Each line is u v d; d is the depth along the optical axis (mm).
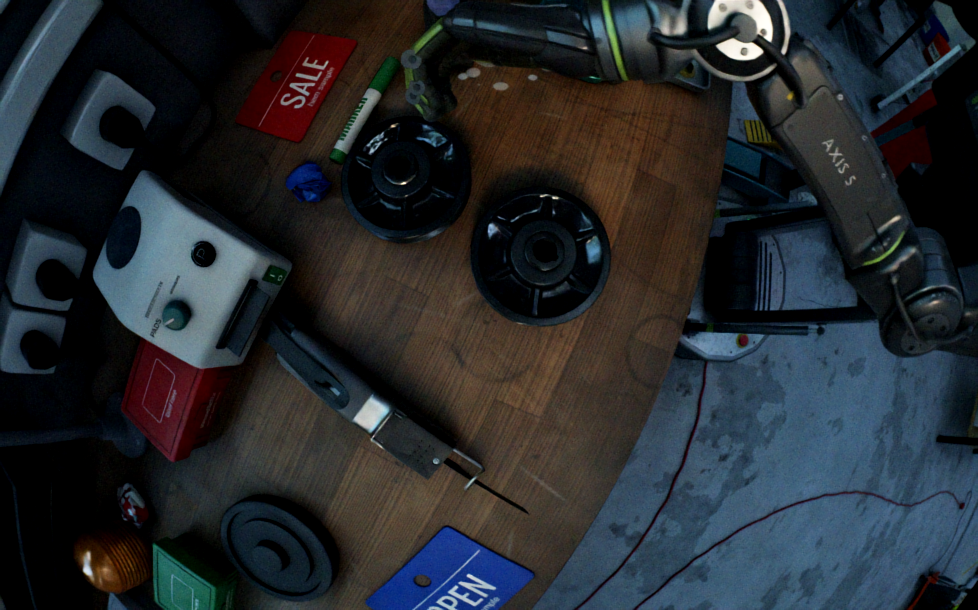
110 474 332
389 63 409
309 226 389
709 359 917
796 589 699
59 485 229
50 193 280
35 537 167
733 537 903
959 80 151
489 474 309
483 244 332
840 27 1419
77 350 356
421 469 283
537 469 306
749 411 1050
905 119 711
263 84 444
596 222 324
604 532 1010
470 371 337
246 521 296
